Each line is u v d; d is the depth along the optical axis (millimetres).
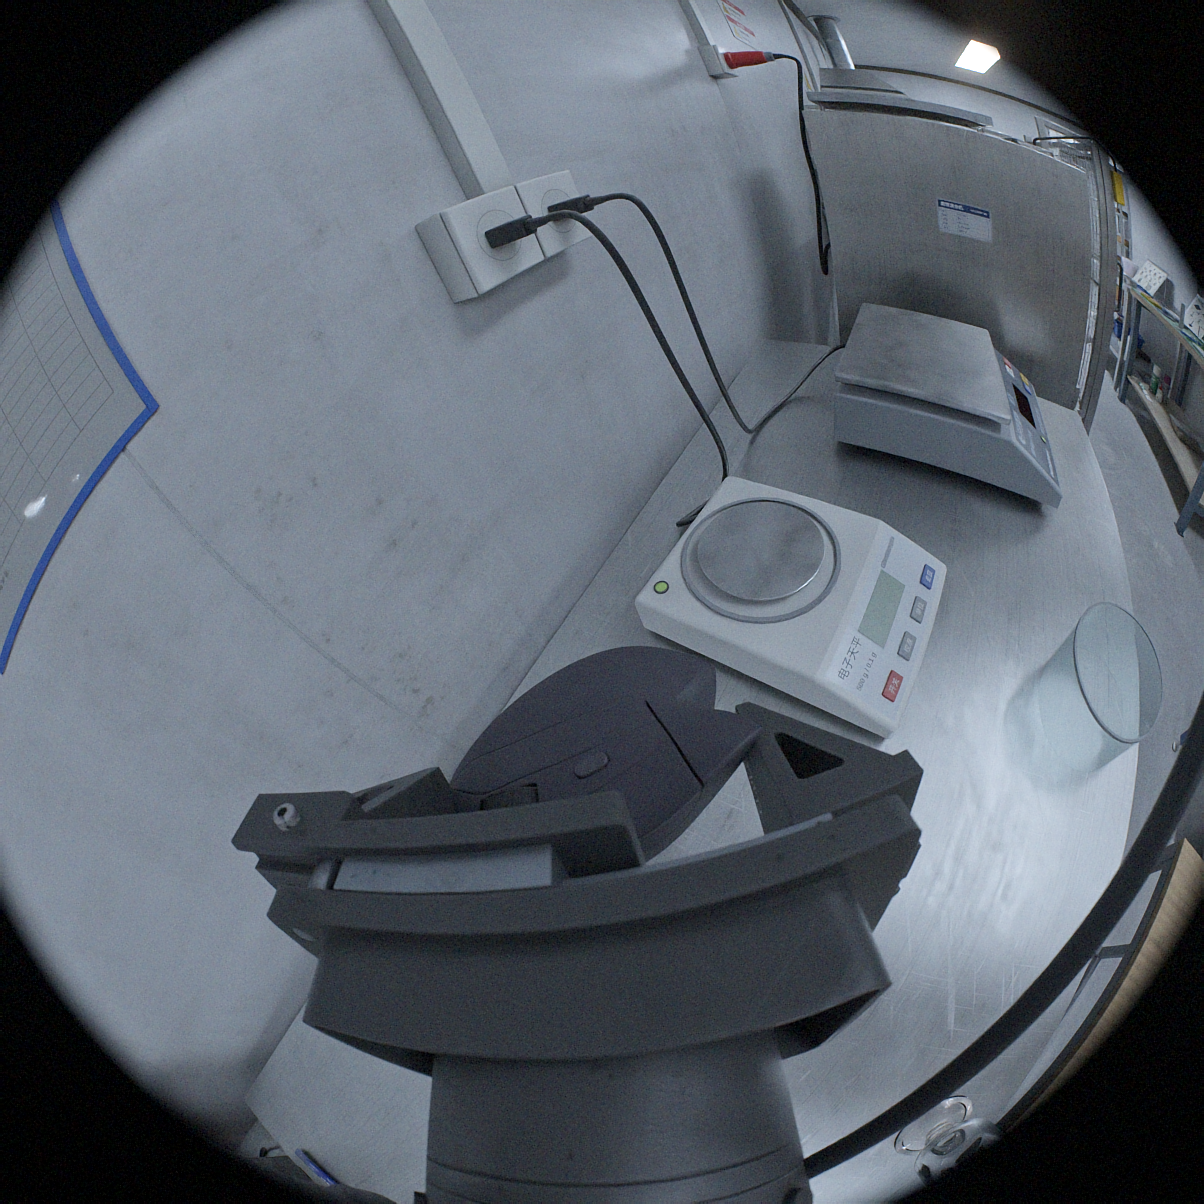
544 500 506
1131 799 160
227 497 236
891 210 481
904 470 478
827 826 51
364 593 354
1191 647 525
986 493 416
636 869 62
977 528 396
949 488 440
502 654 519
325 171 183
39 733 112
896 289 612
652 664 154
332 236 221
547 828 64
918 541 416
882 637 327
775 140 748
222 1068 174
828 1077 159
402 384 325
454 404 373
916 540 417
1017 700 282
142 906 172
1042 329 441
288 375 245
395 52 138
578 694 134
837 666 320
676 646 439
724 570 387
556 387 467
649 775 103
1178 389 698
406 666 410
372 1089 204
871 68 1337
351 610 347
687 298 375
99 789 158
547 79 264
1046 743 247
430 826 68
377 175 218
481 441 411
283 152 146
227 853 264
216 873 252
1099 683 241
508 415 427
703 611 384
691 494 559
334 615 335
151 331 144
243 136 110
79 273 68
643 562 516
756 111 627
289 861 72
